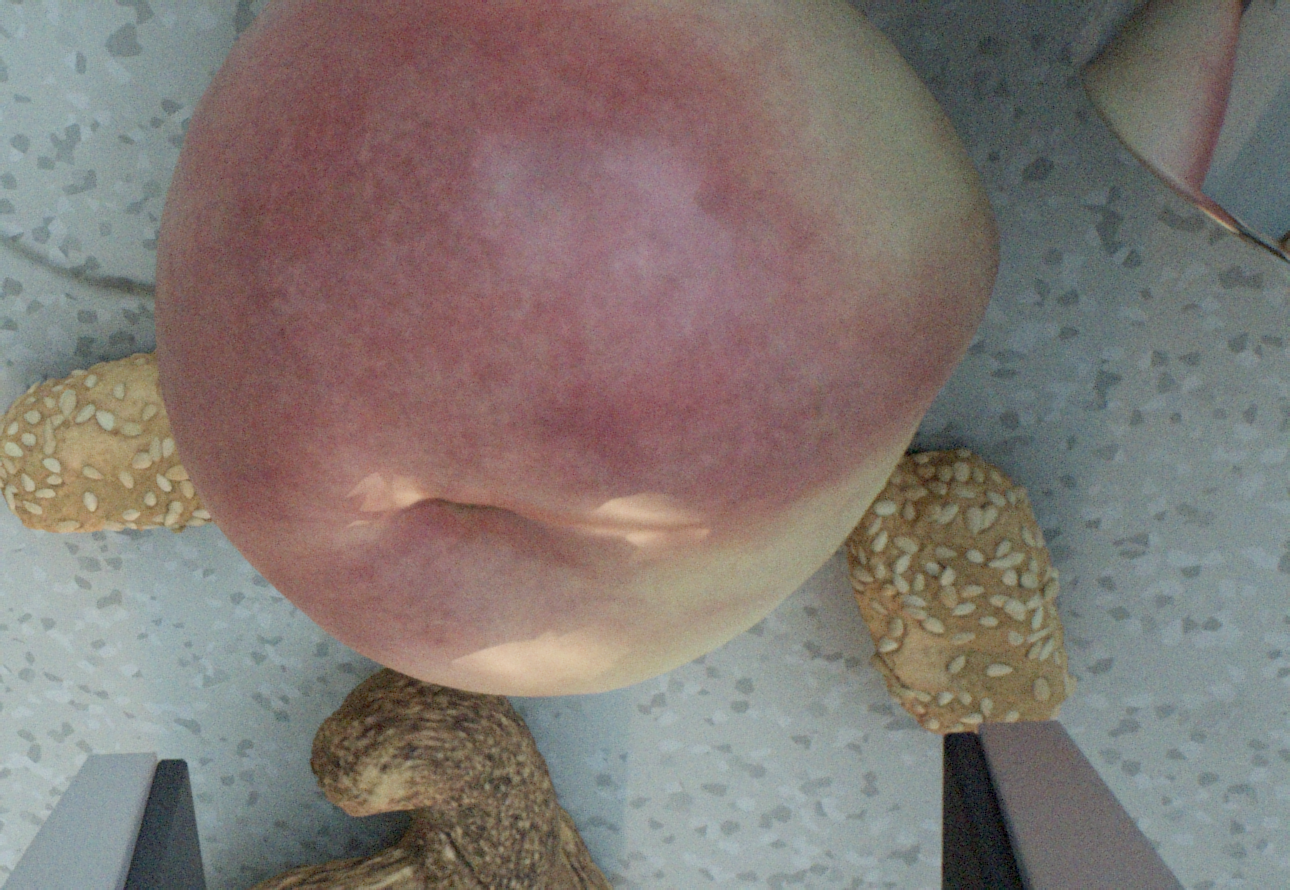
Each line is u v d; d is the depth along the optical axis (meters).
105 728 0.350
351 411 0.214
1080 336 0.271
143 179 0.289
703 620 0.226
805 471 0.209
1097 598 0.293
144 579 0.330
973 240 0.217
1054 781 0.136
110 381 0.297
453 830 0.318
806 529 0.222
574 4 0.207
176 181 0.235
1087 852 0.129
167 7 0.274
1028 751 0.140
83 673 0.344
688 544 0.217
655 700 0.320
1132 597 0.291
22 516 0.309
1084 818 0.132
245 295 0.217
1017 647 0.280
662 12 0.206
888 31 0.254
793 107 0.204
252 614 0.329
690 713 0.320
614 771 0.330
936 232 0.212
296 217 0.213
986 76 0.255
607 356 0.202
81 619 0.337
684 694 0.319
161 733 0.348
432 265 0.205
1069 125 0.256
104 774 0.155
